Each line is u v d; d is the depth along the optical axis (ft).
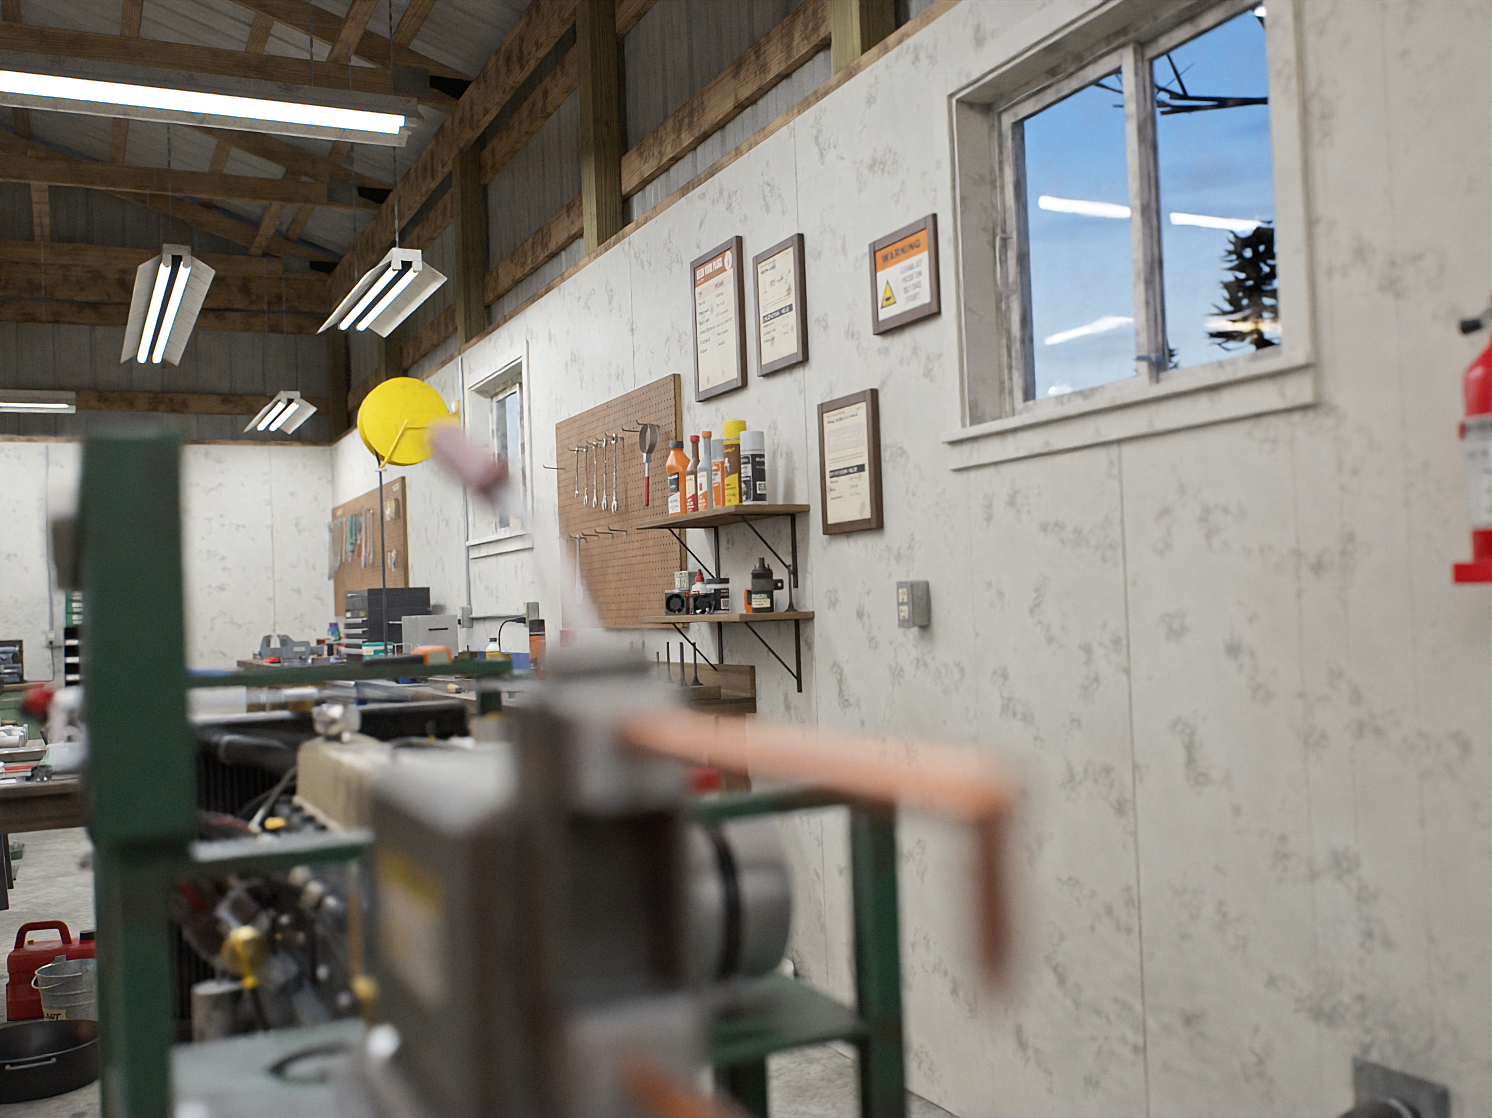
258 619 32.934
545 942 1.964
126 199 32.050
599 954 2.122
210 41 24.429
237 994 6.620
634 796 1.967
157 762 3.475
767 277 12.629
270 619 33.051
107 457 3.451
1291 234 7.274
